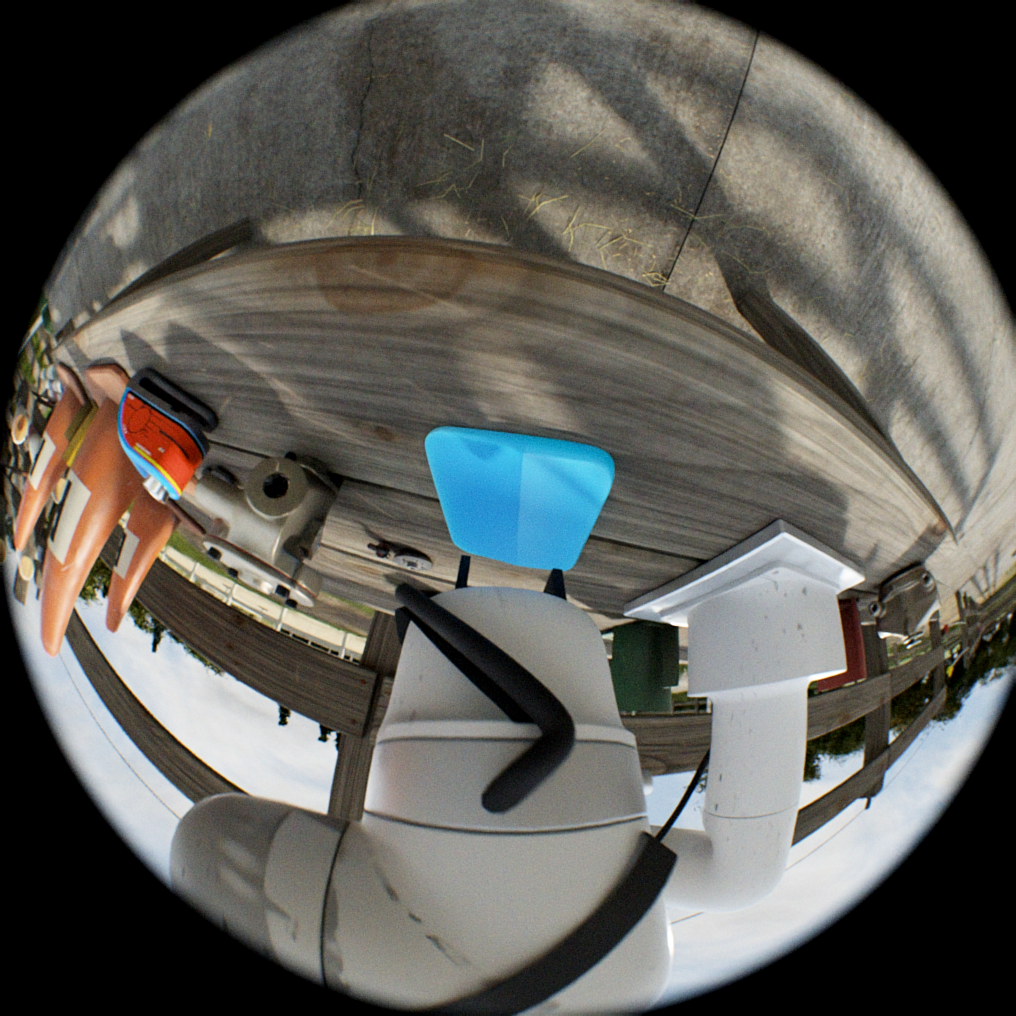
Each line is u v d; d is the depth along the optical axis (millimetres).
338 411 137
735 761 137
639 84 188
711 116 202
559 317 90
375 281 84
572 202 436
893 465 94
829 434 96
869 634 807
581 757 52
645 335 89
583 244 507
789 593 166
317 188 390
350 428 146
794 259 383
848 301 386
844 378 273
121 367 104
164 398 124
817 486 122
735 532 166
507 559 221
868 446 92
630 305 83
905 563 159
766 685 149
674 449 126
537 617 95
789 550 151
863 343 441
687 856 112
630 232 465
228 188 298
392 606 465
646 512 165
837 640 150
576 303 85
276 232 463
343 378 120
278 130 215
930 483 630
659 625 316
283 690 424
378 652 538
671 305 91
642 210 421
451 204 459
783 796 98
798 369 101
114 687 211
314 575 140
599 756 53
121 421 87
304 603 151
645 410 113
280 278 80
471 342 102
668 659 288
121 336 80
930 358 320
